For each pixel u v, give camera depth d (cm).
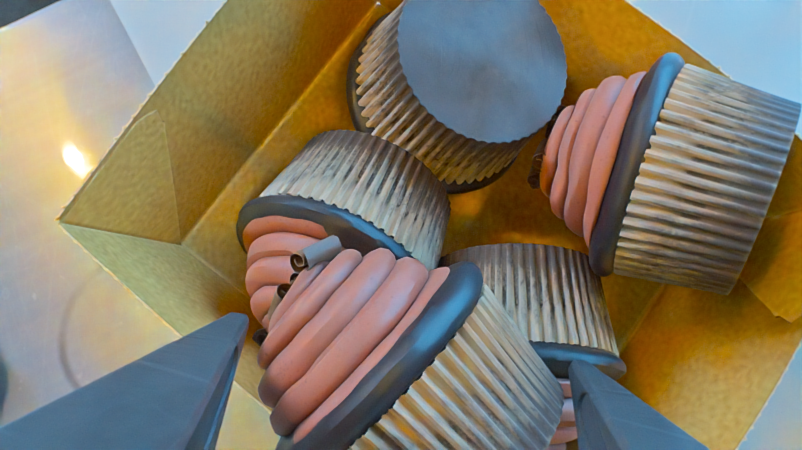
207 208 22.9
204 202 22.5
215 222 23.0
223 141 21.2
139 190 18.6
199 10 24.1
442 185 19.3
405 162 18.3
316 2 21.1
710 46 24.9
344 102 23.8
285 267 16.7
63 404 9.5
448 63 17.2
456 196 23.5
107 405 9.7
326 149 18.4
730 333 19.1
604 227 16.2
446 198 19.5
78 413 9.4
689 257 15.6
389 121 18.3
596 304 18.3
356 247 16.6
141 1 24.1
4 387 22.2
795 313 17.4
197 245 22.8
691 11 25.0
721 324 19.7
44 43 24.0
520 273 17.7
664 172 15.0
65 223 16.6
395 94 17.4
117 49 24.1
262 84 21.3
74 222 16.8
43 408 9.3
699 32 24.9
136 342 22.6
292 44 21.4
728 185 14.6
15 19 106.7
